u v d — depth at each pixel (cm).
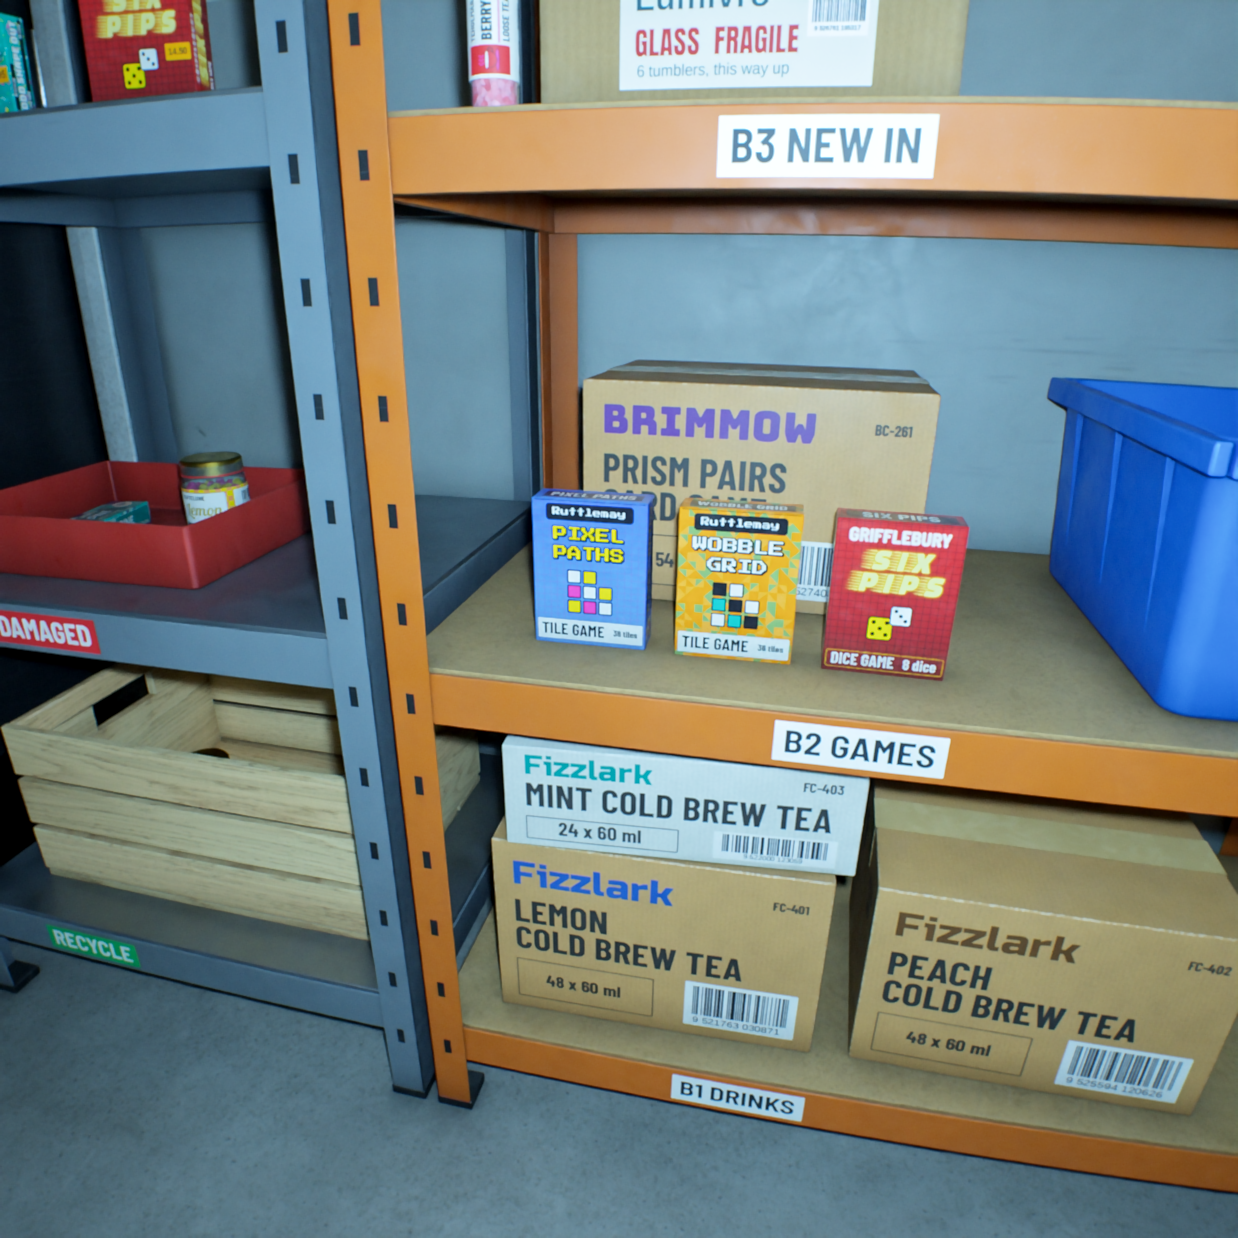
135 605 69.5
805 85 53.3
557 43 55.2
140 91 61.6
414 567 59.9
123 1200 71.5
